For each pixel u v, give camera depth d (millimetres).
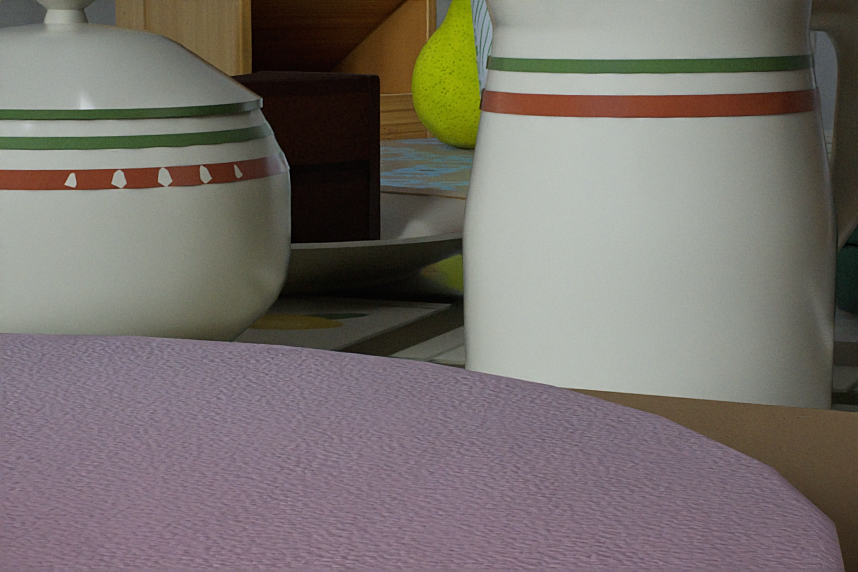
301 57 1296
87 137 459
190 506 183
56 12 495
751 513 181
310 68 1316
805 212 418
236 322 487
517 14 419
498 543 171
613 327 409
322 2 1228
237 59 1177
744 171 409
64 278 457
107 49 477
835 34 469
